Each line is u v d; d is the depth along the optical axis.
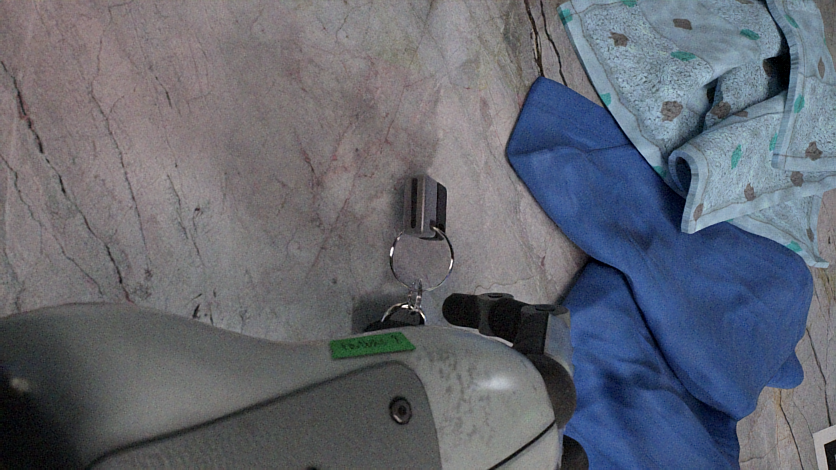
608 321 0.194
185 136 0.167
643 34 0.238
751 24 0.245
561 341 0.100
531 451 0.070
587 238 0.199
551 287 0.213
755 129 0.232
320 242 0.179
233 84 0.175
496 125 0.213
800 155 0.256
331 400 0.054
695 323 0.203
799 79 0.241
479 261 0.202
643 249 0.204
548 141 0.219
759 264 0.240
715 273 0.231
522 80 0.221
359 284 0.183
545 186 0.201
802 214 0.272
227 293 0.166
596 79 0.230
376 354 0.063
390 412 0.057
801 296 0.246
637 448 0.201
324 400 0.053
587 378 0.205
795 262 0.246
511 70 0.219
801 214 0.271
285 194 0.177
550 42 0.229
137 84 0.164
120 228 0.157
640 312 0.210
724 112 0.245
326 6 0.191
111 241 0.156
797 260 0.248
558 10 0.232
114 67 0.162
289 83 0.182
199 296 0.163
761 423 0.248
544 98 0.221
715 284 0.230
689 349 0.203
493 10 0.220
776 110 0.243
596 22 0.233
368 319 0.182
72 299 0.150
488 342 0.077
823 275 0.279
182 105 0.168
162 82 0.167
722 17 0.248
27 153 0.151
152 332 0.051
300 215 0.178
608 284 0.200
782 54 0.259
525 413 0.071
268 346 0.059
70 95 0.157
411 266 0.191
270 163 0.176
